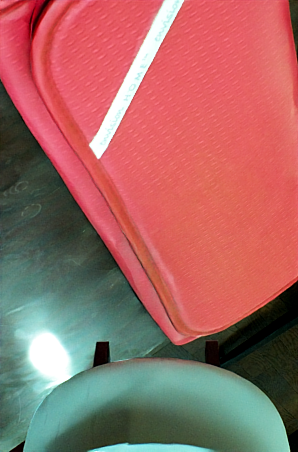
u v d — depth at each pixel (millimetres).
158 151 456
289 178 558
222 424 206
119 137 431
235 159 501
